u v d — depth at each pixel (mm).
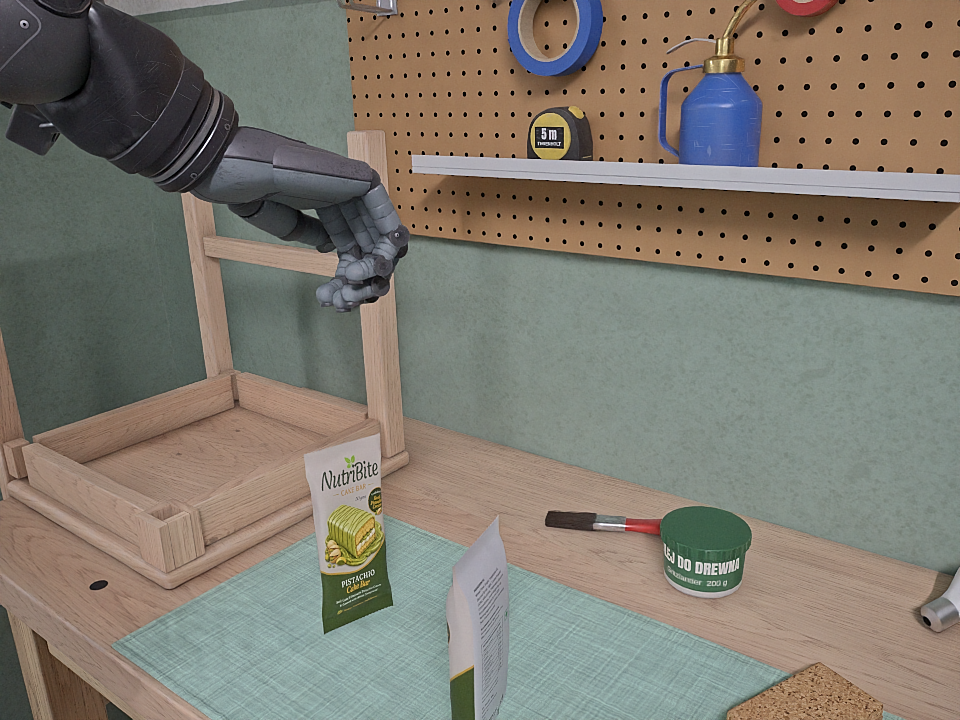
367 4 1120
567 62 917
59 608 851
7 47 345
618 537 953
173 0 1411
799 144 825
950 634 771
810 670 685
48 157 1459
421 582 875
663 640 773
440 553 928
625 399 1060
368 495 776
